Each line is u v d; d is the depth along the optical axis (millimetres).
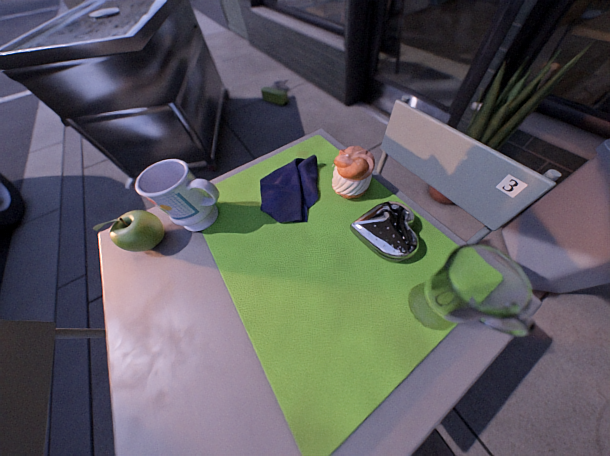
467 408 795
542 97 781
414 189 1402
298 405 273
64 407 875
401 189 1409
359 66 1786
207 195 417
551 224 895
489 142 953
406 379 284
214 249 409
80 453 795
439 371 286
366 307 333
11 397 320
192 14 1634
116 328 344
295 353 305
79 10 1314
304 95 2196
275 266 381
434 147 505
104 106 1080
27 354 362
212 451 257
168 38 1187
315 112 2002
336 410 268
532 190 384
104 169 1728
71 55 902
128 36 886
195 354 316
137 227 374
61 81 968
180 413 279
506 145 1119
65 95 1013
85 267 1237
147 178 365
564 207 848
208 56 1831
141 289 378
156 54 1038
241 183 504
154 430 271
